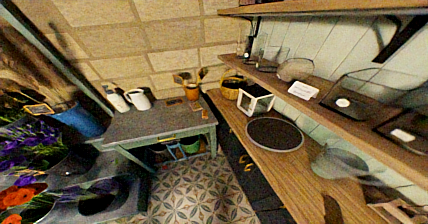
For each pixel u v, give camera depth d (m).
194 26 0.812
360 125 0.325
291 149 0.586
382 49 0.374
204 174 1.321
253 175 0.780
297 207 0.455
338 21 0.446
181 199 1.156
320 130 0.628
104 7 0.659
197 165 1.405
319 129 0.631
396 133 0.269
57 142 0.848
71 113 0.812
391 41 0.335
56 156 0.902
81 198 0.882
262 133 0.669
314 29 0.521
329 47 0.492
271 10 0.406
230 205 1.096
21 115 0.861
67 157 0.839
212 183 1.246
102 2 0.644
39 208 0.868
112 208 0.887
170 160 1.291
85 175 0.979
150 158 1.514
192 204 1.120
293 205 0.461
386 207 0.399
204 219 1.033
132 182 1.114
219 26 0.844
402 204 0.393
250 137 0.657
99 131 1.006
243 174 0.942
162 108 1.050
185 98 1.151
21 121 0.807
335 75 0.501
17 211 0.996
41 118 1.063
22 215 0.789
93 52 0.795
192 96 1.058
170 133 0.848
